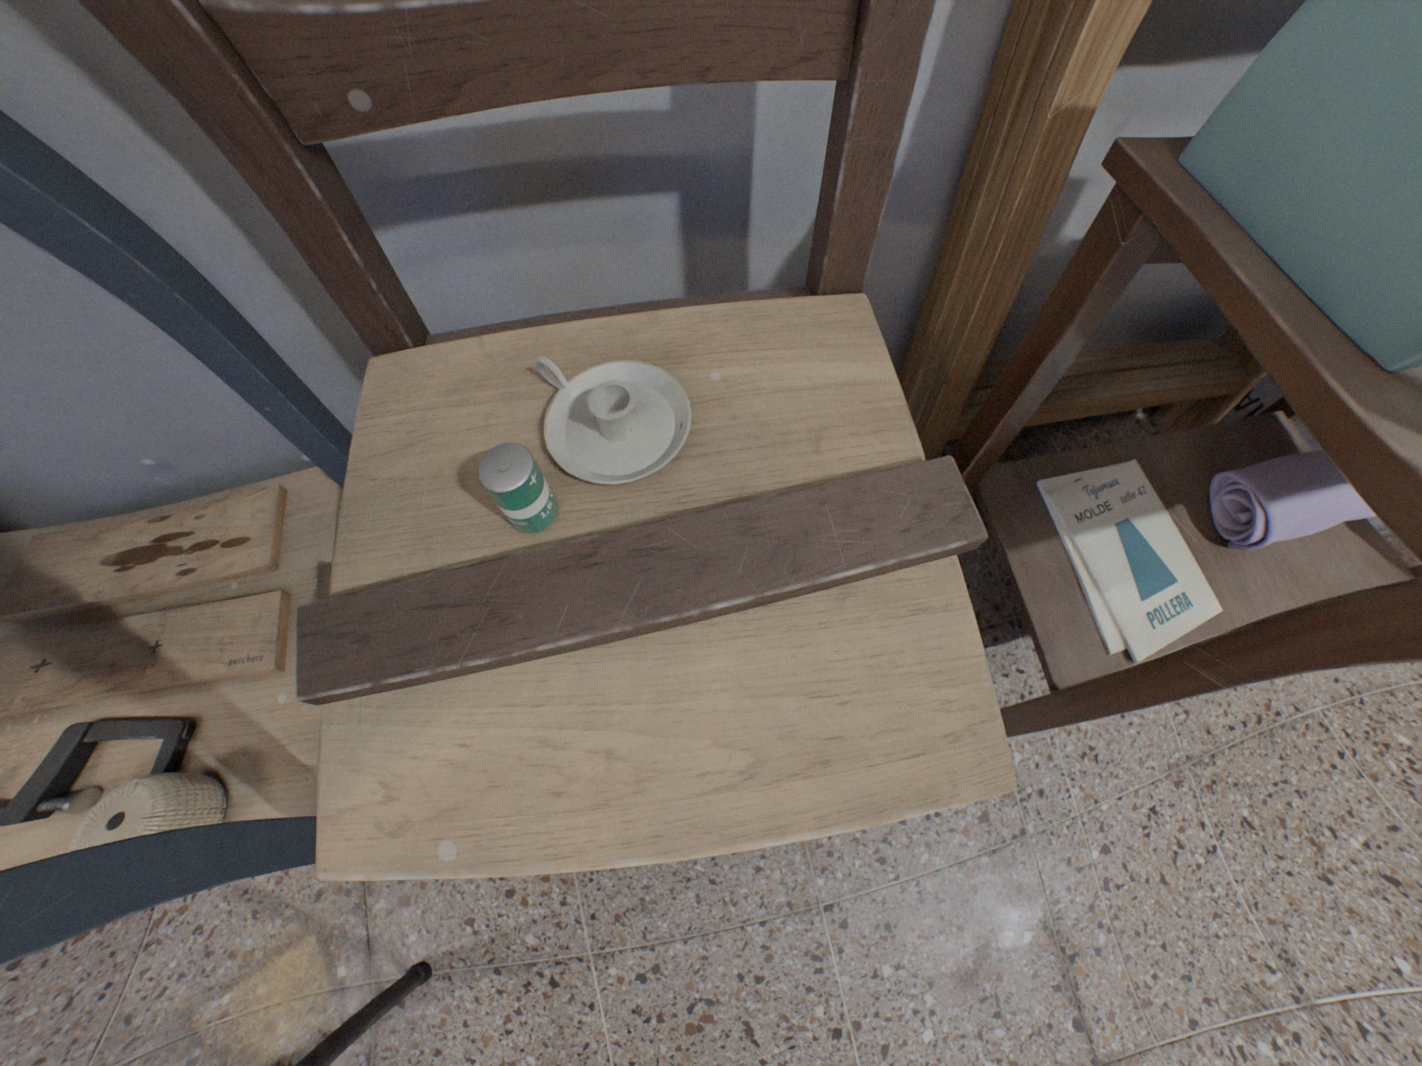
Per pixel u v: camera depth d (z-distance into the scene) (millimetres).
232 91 238
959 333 573
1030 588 599
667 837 290
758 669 329
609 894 651
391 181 391
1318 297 235
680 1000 598
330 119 266
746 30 267
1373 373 218
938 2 353
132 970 589
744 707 320
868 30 263
